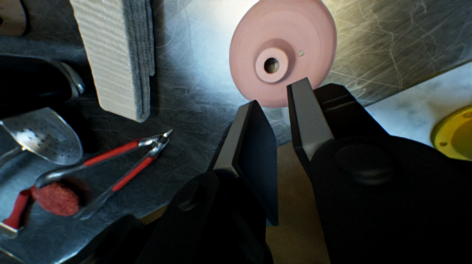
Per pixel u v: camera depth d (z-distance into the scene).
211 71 0.230
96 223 0.474
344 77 0.194
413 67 0.179
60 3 0.250
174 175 0.337
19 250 0.619
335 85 0.052
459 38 0.167
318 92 0.053
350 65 0.189
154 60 0.247
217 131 0.268
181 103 0.264
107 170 0.379
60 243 0.554
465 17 0.162
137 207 0.409
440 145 0.369
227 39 0.209
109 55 0.215
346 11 0.174
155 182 0.359
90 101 0.310
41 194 0.436
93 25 0.204
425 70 0.178
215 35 0.211
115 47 0.208
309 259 1.615
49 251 0.586
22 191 0.468
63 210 0.446
